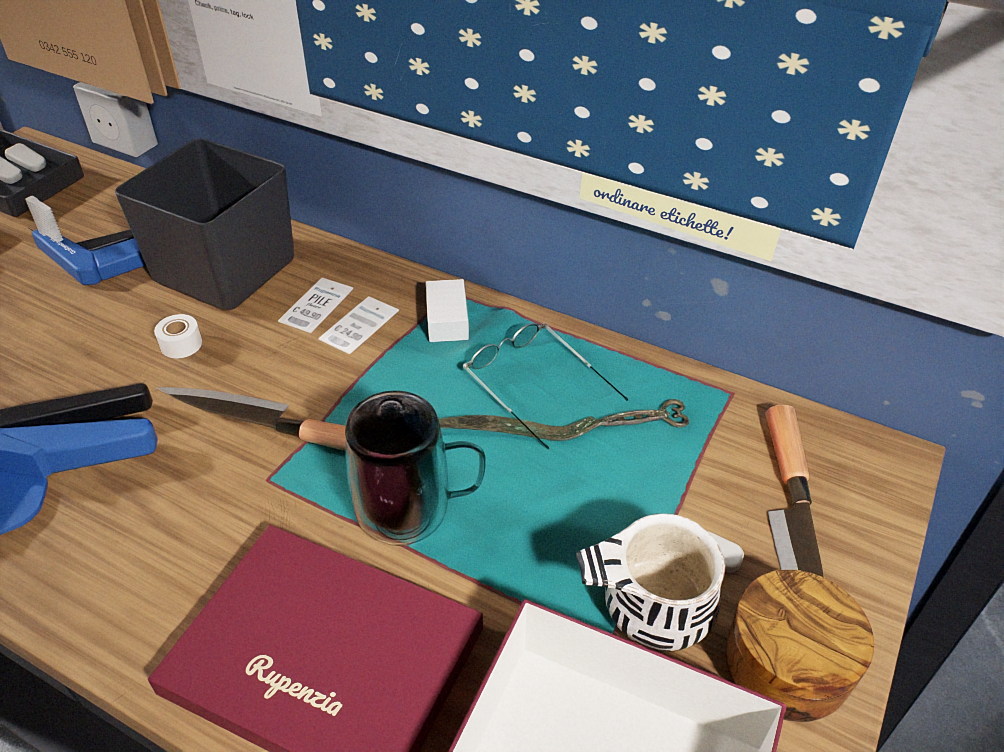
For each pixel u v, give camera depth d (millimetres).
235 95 1043
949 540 958
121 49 974
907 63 546
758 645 644
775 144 621
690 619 676
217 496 829
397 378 945
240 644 693
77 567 772
